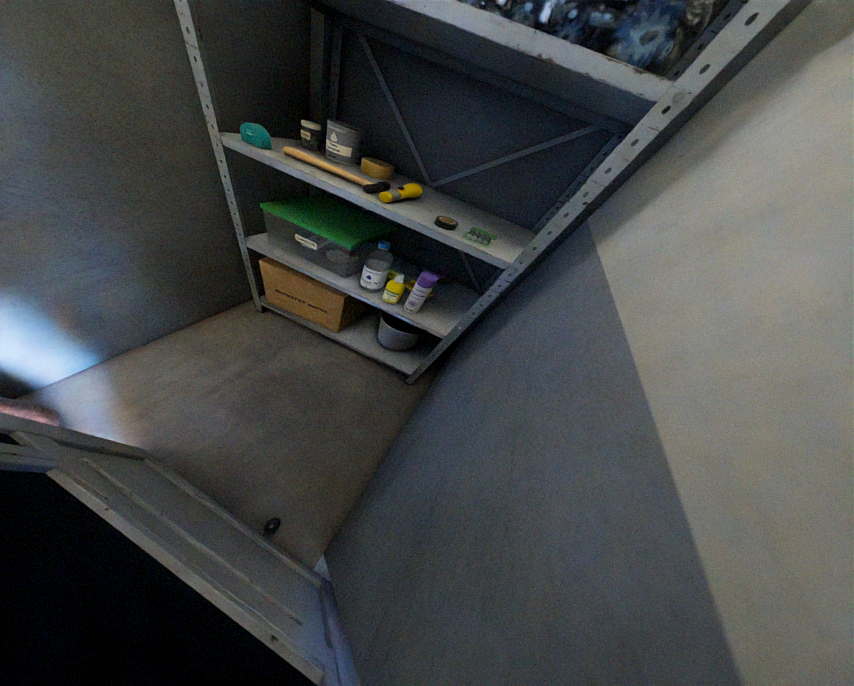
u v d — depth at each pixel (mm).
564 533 165
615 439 181
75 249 641
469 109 730
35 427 420
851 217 150
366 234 871
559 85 531
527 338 496
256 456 821
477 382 579
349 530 635
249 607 321
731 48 291
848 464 93
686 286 226
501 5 350
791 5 459
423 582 251
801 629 79
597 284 391
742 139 322
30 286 620
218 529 524
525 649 139
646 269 302
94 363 869
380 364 1248
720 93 533
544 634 136
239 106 721
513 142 745
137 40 511
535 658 132
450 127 776
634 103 457
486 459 312
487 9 357
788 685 75
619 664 106
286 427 911
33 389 771
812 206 176
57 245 611
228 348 1069
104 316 797
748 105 376
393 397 1133
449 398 706
